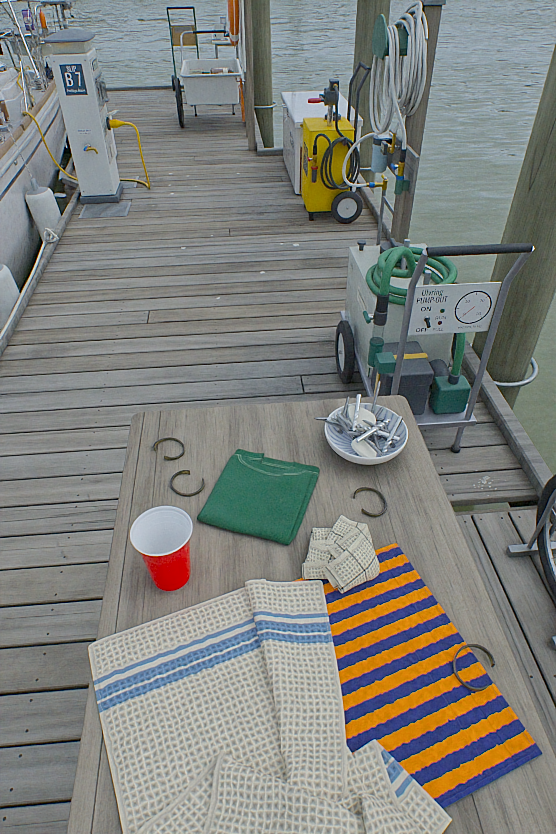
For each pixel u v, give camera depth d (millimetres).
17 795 1403
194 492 1037
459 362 2088
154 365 2825
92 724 736
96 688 768
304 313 3202
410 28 2622
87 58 3906
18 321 3160
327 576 874
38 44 5815
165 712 740
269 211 4400
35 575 1897
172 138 6054
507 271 2481
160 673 780
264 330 3078
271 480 1055
